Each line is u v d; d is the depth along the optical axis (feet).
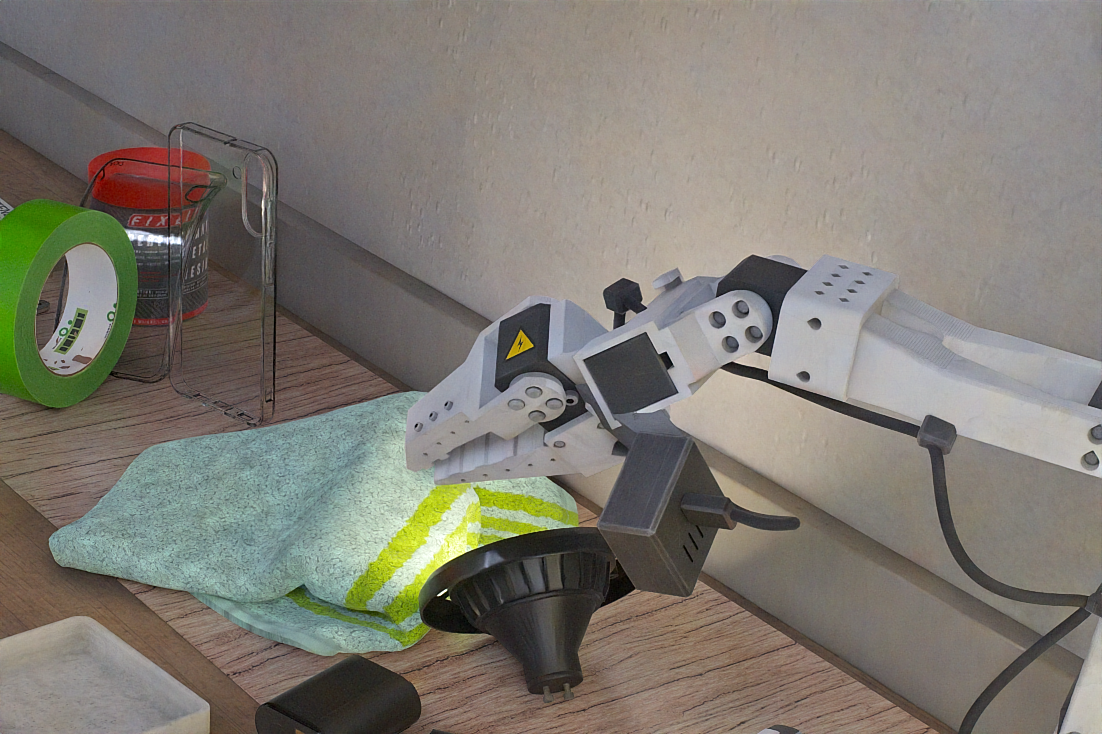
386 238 5.032
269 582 3.996
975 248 3.691
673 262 4.285
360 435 4.221
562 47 4.430
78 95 5.972
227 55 5.426
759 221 4.080
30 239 4.589
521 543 3.728
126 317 4.871
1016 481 3.712
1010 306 3.655
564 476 4.569
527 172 4.589
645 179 4.306
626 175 4.347
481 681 3.893
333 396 4.885
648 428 2.927
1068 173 3.515
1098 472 2.777
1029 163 3.572
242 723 3.743
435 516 4.073
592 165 4.422
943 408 2.827
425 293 4.887
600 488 4.483
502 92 4.606
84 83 6.028
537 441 3.145
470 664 3.940
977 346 2.902
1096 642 2.848
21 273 4.556
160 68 5.692
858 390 2.868
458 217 4.804
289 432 4.294
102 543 4.096
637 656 3.994
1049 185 3.548
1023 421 2.791
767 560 4.132
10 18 6.304
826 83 3.887
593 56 4.361
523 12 4.506
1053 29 3.488
